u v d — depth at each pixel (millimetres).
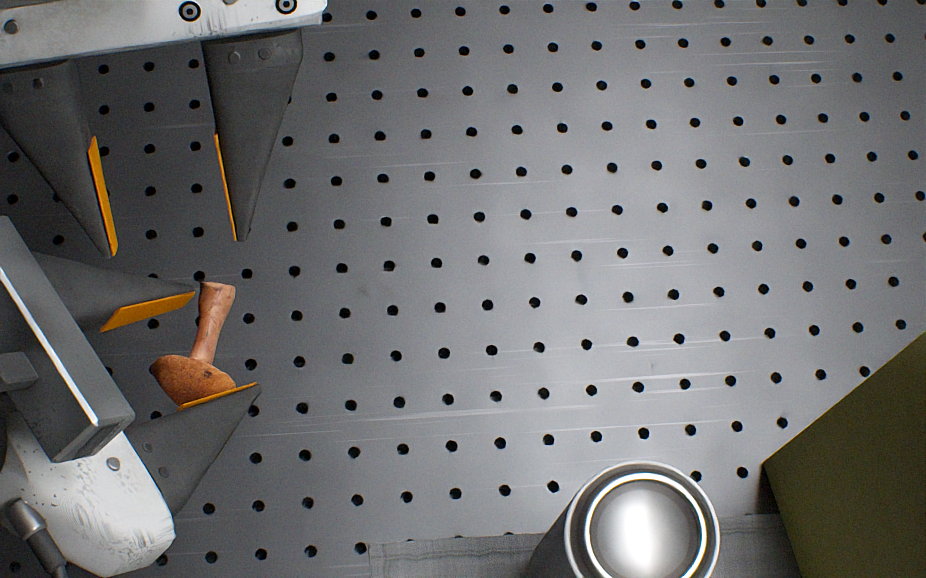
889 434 671
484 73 904
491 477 833
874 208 896
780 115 911
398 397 845
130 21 590
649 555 666
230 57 607
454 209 877
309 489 824
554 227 878
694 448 845
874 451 690
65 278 639
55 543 563
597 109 902
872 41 929
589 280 870
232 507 818
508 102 899
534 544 822
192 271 856
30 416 528
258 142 628
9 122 615
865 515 715
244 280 856
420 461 833
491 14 916
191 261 857
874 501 701
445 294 862
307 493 823
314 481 825
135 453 595
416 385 845
